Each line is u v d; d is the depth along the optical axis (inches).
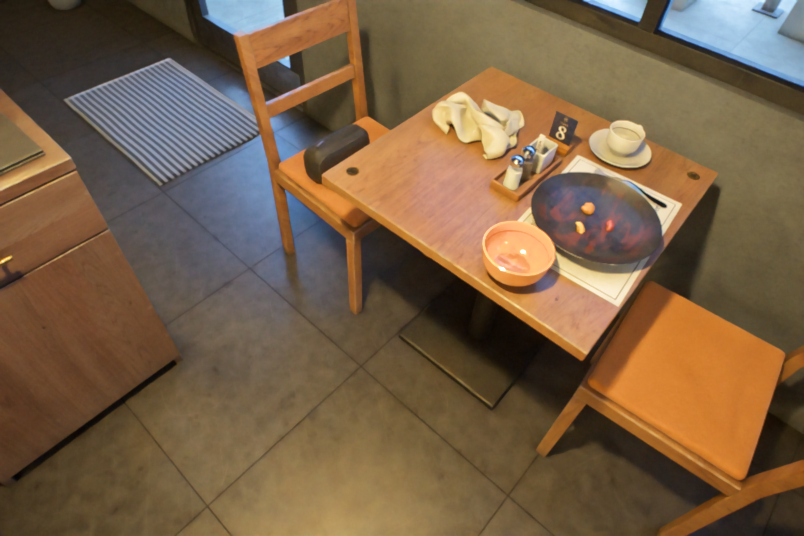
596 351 68.58
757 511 58.16
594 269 41.55
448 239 42.90
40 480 56.56
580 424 63.87
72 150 92.14
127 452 59.00
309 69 93.12
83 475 57.14
